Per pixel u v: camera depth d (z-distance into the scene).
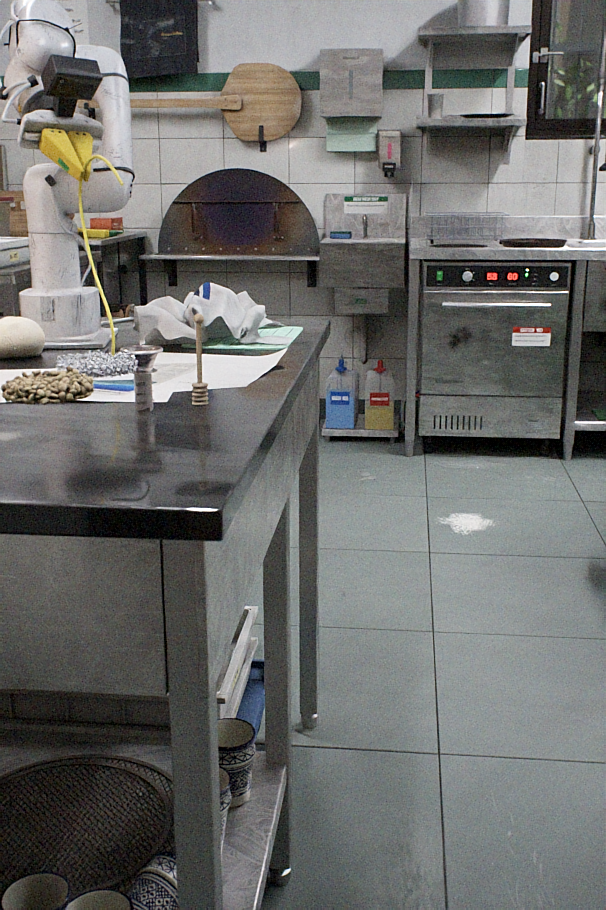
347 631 2.551
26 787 1.503
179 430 1.077
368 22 4.323
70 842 1.379
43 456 0.977
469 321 3.965
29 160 4.631
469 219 4.475
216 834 0.946
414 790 1.889
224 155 4.531
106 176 1.588
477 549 3.112
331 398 4.340
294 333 1.730
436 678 2.311
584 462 4.062
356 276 4.281
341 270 4.281
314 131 4.462
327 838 1.751
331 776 1.934
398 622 2.602
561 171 4.396
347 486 3.754
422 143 4.427
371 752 2.015
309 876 1.656
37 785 1.503
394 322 4.653
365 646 2.469
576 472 3.924
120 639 0.883
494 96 4.343
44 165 1.586
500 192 4.447
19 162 4.638
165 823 1.412
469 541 3.181
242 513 1.046
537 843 1.736
